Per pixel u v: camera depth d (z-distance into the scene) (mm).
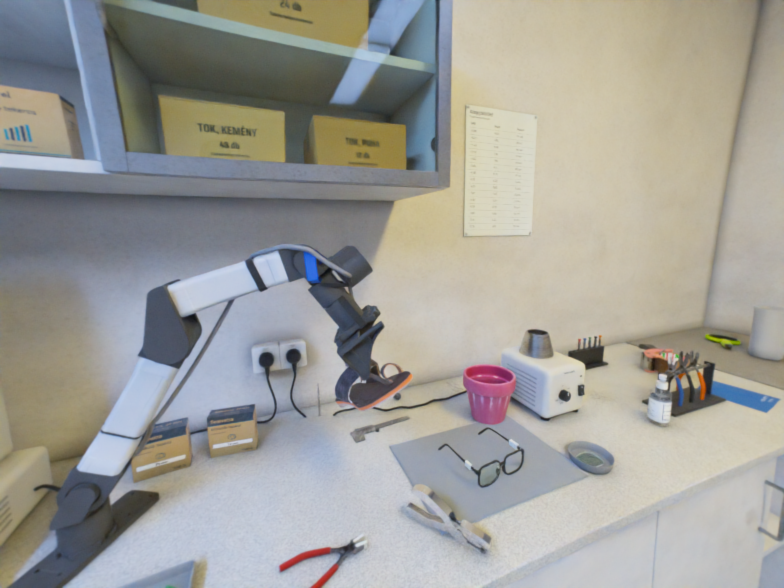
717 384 1112
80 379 784
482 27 1040
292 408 985
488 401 860
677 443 810
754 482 816
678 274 1621
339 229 962
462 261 1137
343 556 527
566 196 1275
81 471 524
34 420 766
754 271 1585
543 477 694
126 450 546
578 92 1223
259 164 566
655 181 1458
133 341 811
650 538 679
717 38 1461
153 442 708
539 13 1111
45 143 539
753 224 1578
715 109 1533
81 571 532
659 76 1368
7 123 521
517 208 1188
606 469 698
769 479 843
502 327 1247
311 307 963
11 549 575
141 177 536
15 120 524
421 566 518
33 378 754
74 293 757
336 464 745
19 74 669
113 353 799
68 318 759
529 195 1200
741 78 1565
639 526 658
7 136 523
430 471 716
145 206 781
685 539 731
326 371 1009
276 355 906
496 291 1211
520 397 970
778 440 830
